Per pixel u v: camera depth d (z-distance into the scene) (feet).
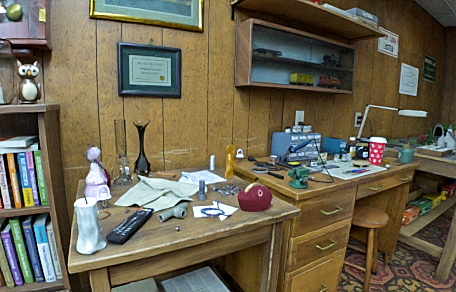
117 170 3.469
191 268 4.064
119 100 3.309
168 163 3.826
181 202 2.538
